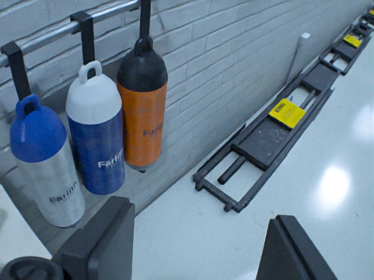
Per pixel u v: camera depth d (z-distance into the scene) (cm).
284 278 6.6
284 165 192.9
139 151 102.4
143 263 142.5
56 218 85.0
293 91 248.7
